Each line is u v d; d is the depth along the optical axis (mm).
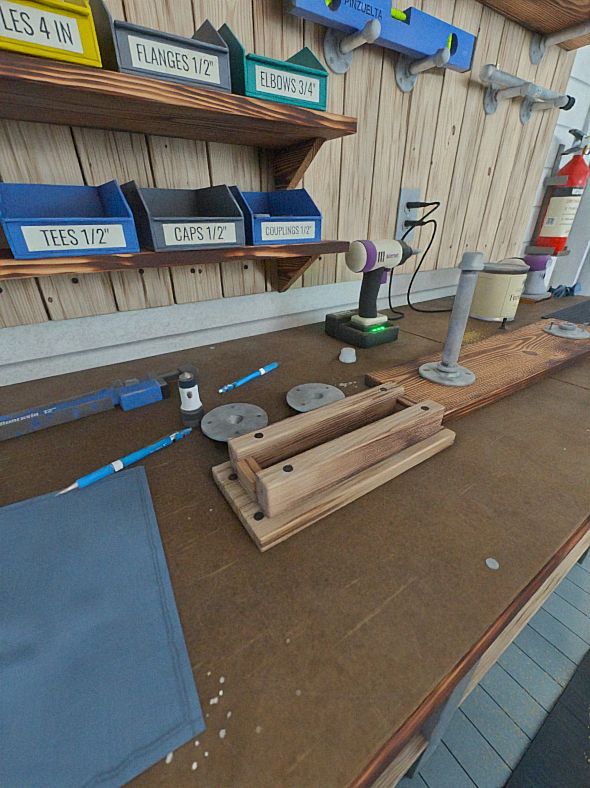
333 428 354
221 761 161
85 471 344
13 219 313
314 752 163
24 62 287
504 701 863
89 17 295
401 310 921
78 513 294
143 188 495
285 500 269
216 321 680
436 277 1021
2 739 167
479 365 534
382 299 926
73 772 157
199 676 190
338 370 566
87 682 187
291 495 271
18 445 384
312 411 351
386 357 617
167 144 506
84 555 257
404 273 907
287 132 476
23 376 534
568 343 624
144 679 188
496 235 1079
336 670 193
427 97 731
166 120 414
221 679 189
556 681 900
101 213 483
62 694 182
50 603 225
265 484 256
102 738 167
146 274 558
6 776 156
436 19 610
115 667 193
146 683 187
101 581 239
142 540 269
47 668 193
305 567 249
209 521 287
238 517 288
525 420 426
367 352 640
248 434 315
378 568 248
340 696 182
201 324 665
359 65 621
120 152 479
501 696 872
